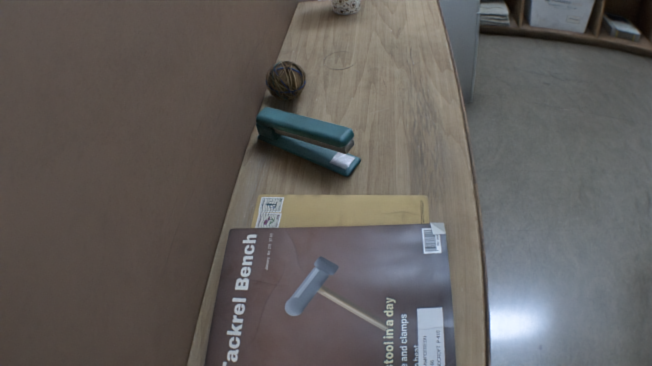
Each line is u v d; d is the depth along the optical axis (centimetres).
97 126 30.0
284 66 65.7
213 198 53.2
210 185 52.3
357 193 55.4
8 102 20.0
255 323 44.7
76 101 27.1
